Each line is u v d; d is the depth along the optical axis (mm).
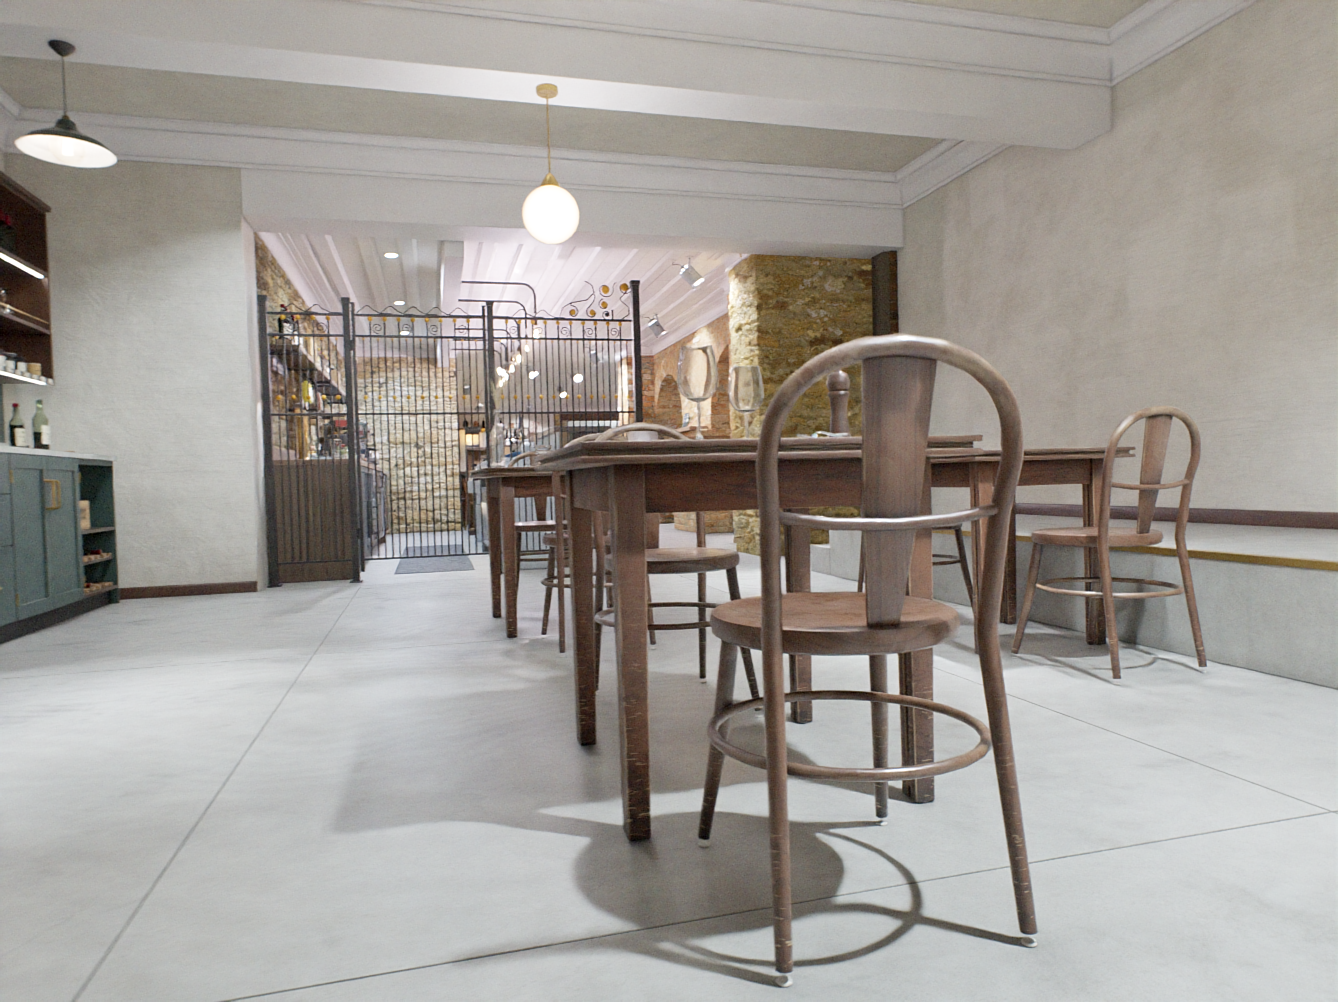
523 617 4303
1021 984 1125
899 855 1512
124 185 5491
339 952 1250
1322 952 1180
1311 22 3754
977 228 6044
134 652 3664
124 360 5508
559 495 3301
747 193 6588
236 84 4968
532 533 6465
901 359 1148
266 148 5664
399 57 3831
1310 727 2172
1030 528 4317
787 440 1577
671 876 1457
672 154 6225
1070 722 2270
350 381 6082
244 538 5713
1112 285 4880
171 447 5589
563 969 1189
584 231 6279
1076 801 1734
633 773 1590
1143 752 2018
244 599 5342
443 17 3878
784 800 1158
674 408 12829
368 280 8249
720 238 6560
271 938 1295
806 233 6742
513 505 3715
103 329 5474
